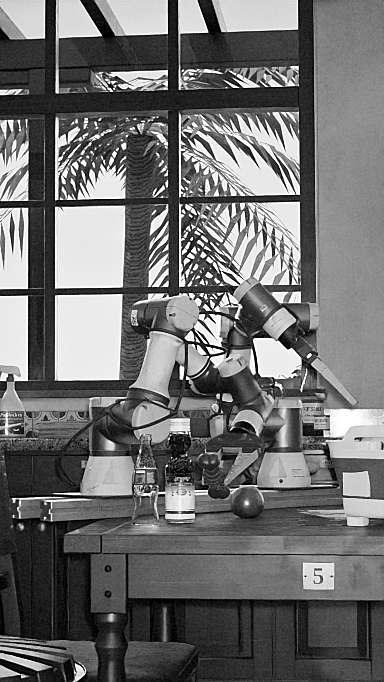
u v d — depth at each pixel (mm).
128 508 2912
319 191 5199
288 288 5333
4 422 5116
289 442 3277
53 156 5452
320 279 5178
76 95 5436
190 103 5385
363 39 5216
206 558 2475
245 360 3010
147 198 5415
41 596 4712
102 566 2479
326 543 2398
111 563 2478
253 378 3013
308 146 5325
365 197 5179
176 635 3227
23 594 4719
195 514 2987
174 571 2480
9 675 1960
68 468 4729
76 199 5446
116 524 2690
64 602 4705
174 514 2696
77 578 4704
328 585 2446
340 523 2674
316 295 5179
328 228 5187
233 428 2938
